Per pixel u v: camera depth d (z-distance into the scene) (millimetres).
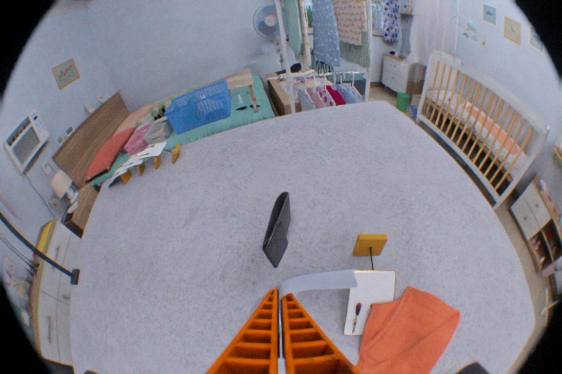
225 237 365
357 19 524
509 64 440
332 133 543
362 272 247
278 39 1554
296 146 522
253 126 630
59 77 545
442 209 323
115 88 1551
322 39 668
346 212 365
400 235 311
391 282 230
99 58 1096
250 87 1030
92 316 223
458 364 108
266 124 626
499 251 209
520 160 569
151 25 1177
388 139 498
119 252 359
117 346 189
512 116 658
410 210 340
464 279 214
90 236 406
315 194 405
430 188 365
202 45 1625
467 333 143
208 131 1113
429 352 149
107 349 173
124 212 455
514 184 581
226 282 303
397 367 154
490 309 145
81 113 1013
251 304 273
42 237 391
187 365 194
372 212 355
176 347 216
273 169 473
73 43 540
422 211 332
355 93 859
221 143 591
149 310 263
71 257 550
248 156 522
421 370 134
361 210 362
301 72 1543
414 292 231
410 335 177
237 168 496
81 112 1010
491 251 220
